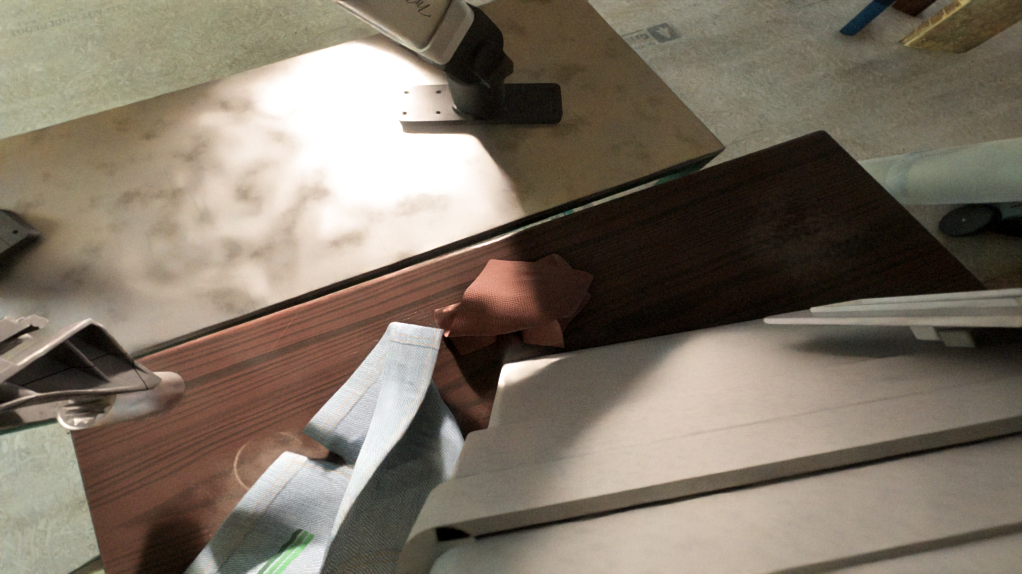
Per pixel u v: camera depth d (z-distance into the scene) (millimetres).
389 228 392
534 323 299
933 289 343
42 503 997
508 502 60
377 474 291
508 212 397
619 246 356
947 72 1415
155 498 295
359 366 320
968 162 887
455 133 426
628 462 67
